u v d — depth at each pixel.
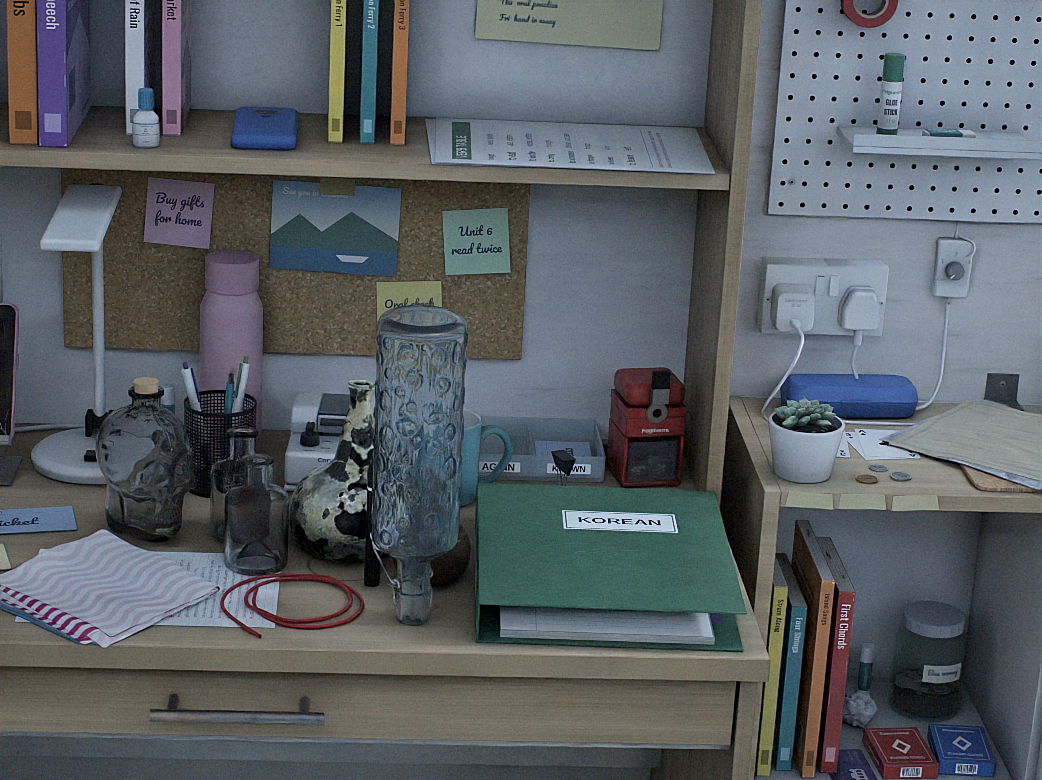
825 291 2.738
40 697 2.266
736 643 2.279
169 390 2.710
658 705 2.303
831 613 2.605
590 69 2.653
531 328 2.771
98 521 2.497
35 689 2.263
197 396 2.575
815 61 2.657
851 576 2.885
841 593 2.611
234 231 2.693
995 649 2.787
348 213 2.692
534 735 2.307
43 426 2.745
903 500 2.522
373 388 2.412
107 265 2.699
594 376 2.795
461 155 2.481
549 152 2.513
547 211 2.723
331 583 2.371
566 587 2.288
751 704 2.306
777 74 2.682
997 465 2.593
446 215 2.699
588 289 2.758
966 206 2.724
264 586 2.357
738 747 2.321
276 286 2.718
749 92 2.440
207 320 2.634
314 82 2.642
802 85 2.666
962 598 2.903
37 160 2.429
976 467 2.588
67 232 2.383
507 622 2.281
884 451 2.640
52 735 2.303
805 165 2.698
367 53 2.491
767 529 2.526
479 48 2.639
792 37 2.646
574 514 2.466
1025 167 2.712
